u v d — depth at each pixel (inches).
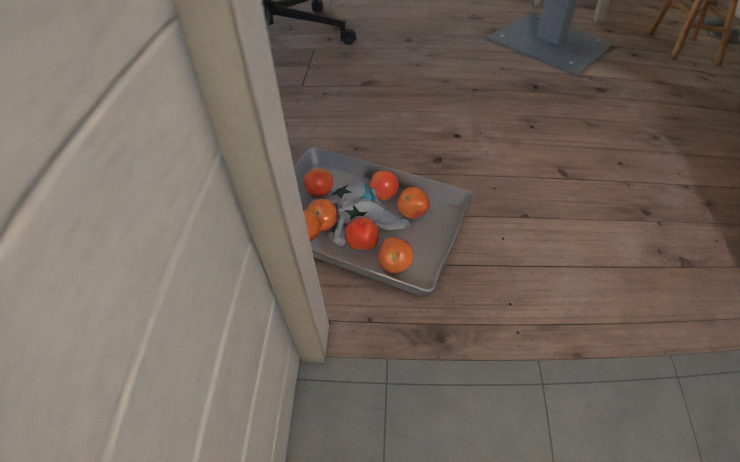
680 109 54.43
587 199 42.64
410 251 35.38
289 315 26.02
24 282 6.88
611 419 28.10
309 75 59.08
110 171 9.62
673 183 44.25
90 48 8.43
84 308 8.69
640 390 29.36
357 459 27.06
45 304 7.44
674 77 60.57
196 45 12.60
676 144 49.02
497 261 37.68
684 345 31.54
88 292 8.85
